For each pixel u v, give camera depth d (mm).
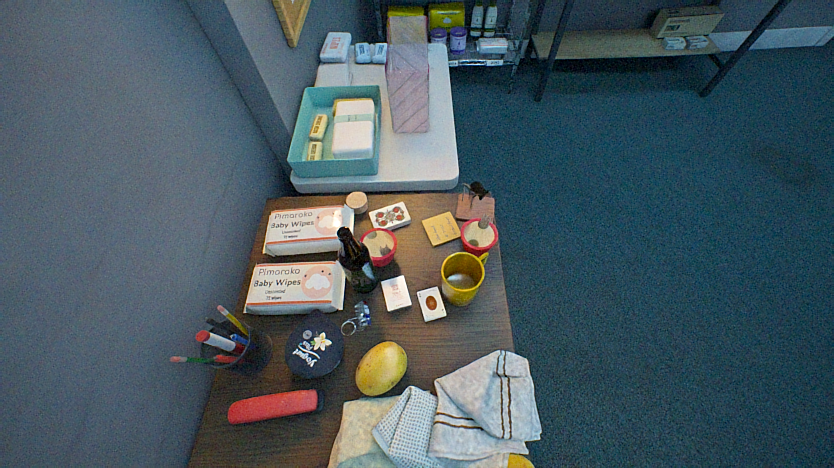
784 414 1216
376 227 760
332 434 560
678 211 1690
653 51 2064
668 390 1256
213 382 641
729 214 1676
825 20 2285
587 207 1710
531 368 1303
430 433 525
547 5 2123
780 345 1341
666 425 1197
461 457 503
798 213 1674
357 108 892
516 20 2197
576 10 2154
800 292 1457
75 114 407
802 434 1185
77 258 403
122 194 461
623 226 1646
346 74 1042
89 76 425
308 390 559
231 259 711
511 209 1708
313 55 1078
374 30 2232
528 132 2005
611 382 1273
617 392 1254
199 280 609
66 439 390
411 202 816
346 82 1022
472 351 630
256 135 833
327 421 570
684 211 1690
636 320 1398
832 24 2310
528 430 543
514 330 1383
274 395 544
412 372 611
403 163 897
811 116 2041
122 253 459
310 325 599
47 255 373
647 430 1189
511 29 2167
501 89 2226
